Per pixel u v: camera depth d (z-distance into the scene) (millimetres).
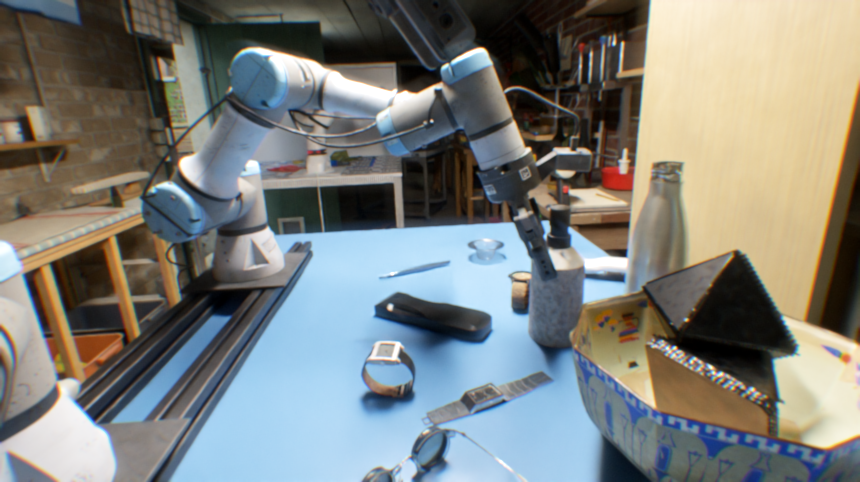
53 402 321
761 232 593
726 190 654
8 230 1394
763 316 394
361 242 1124
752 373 353
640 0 1839
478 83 509
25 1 1187
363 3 3772
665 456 313
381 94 648
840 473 283
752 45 591
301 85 599
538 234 520
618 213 1451
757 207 598
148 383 559
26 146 1617
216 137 597
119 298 1595
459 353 595
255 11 3875
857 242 971
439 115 527
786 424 404
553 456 414
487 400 482
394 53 7117
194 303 699
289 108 631
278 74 542
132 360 539
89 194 2155
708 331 388
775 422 317
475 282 834
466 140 4489
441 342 625
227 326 617
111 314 1912
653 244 517
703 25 684
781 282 565
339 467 413
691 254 745
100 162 2245
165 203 615
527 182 536
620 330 484
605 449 420
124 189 2417
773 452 276
